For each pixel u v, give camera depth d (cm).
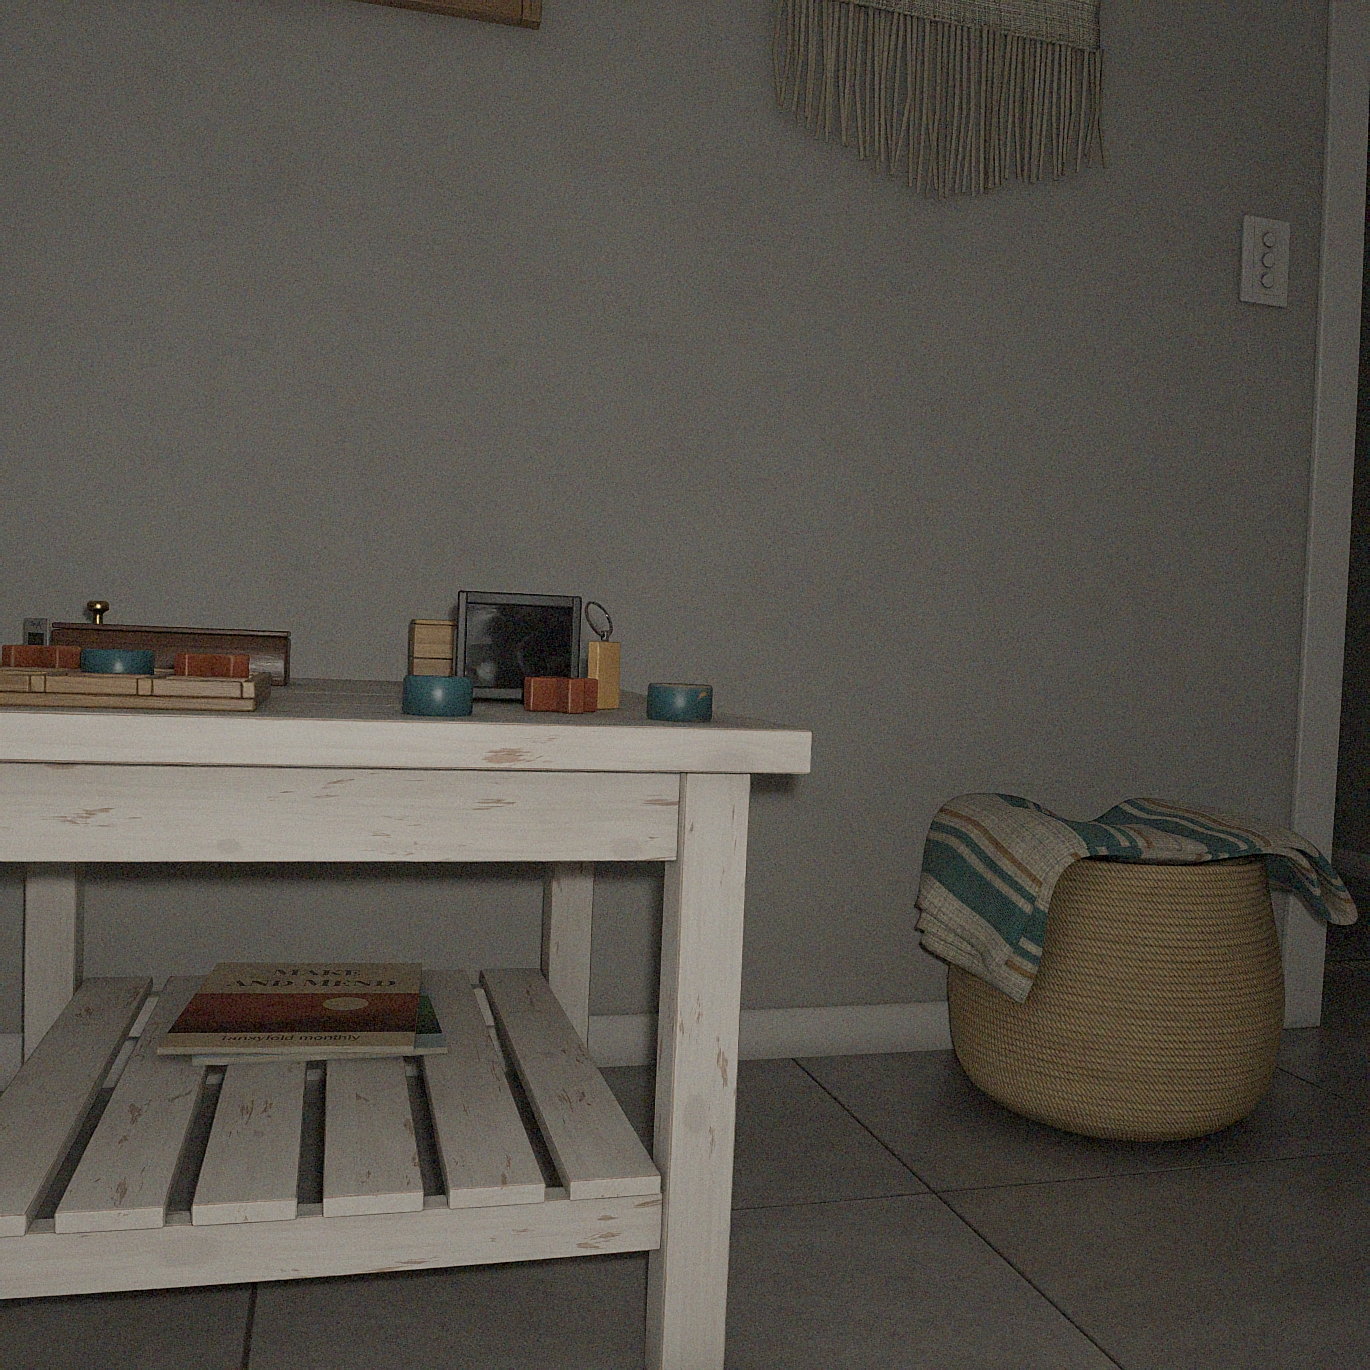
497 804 79.1
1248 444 169.8
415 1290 95.6
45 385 130.6
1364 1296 99.6
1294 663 173.4
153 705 73.4
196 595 135.5
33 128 129.1
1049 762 163.8
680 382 148.6
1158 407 165.9
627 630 148.3
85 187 130.7
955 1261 103.9
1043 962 130.0
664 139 146.8
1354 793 309.3
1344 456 172.7
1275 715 172.9
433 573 142.1
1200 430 167.7
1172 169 164.9
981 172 155.5
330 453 138.5
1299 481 172.3
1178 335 166.2
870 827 157.5
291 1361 85.2
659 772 81.7
